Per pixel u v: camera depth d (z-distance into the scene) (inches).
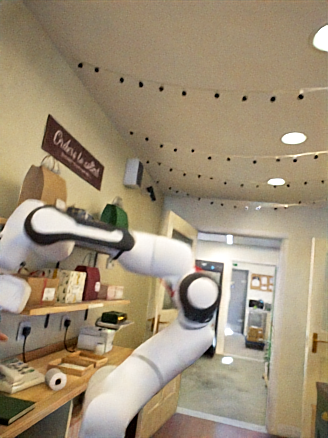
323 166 101.92
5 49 51.00
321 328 126.93
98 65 67.33
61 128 67.41
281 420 132.58
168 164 118.88
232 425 134.91
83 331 80.14
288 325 138.86
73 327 82.08
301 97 50.23
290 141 89.47
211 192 146.58
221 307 286.05
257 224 149.65
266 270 429.80
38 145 61.35
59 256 32.95
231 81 66.58
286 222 147.21
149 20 53.76
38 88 59.73
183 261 32.84
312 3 46.64
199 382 188.30
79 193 78.46
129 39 58.71
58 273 60.48
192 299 29.87
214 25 52.95
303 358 135.29
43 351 68.77
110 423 26.12
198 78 67.08
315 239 132.49
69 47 63.05
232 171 117.03
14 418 39.63
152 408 115.42
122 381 28.61
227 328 431.54
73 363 65.24
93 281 72.48
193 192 150.54
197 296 29.77
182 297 30.36
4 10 50.02
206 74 65.46
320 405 73.21
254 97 70.94
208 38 55.90
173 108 80.01
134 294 129.89
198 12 50.85
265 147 94.31
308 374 123.76
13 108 53.97
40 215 29.30
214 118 82.07
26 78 56.33
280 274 143.02
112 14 53.57
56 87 65.15
